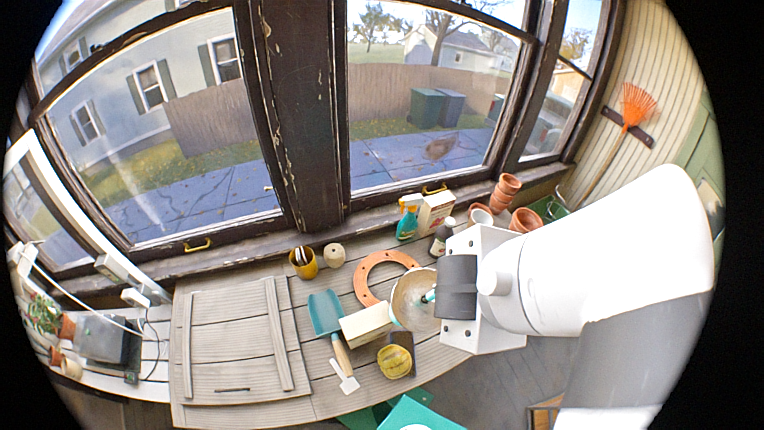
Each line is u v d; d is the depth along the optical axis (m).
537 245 0.094
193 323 0.502
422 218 0.785
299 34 0.345
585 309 0.054
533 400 0.773
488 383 0.951
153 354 0.425
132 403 0.504
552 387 0.796
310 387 0.427
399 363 0.423
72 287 0.365
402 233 0.776
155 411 0.561
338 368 0.480
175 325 0.493
